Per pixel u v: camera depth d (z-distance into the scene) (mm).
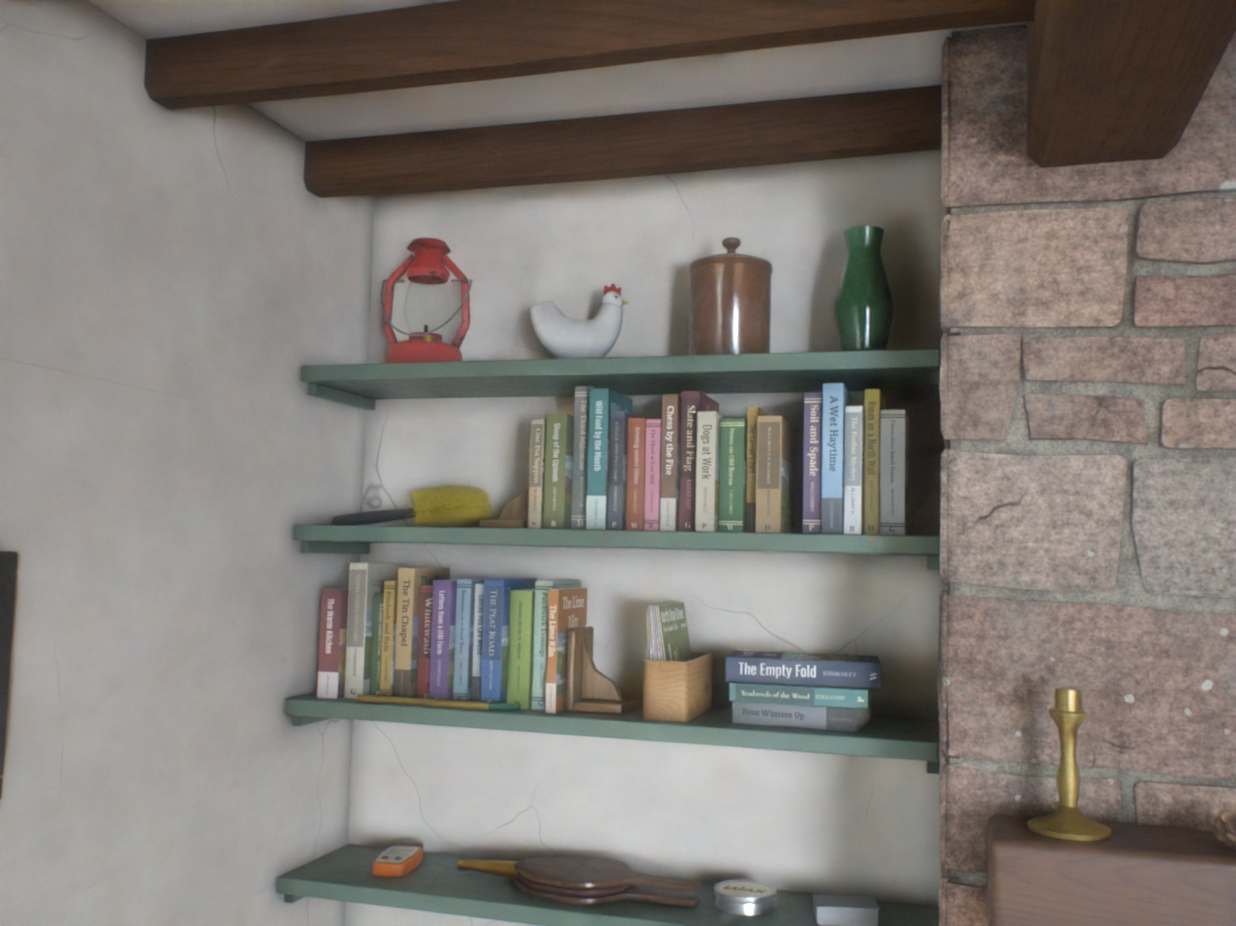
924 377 1812
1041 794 1445
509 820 2103
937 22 1356
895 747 1685
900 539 1707
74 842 1507
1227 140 1436
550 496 1911
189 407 1734
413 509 2045
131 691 1611
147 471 1643
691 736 1771
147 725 1645
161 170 1673
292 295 2003
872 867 1915
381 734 2186
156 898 1668
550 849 2074
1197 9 1064
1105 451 1459
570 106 1850
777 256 2045
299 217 2026
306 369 2016
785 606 1993
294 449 2009
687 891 1925
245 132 1869
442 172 1960
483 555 2156
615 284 2129
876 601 1950
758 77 1721
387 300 2089
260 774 1915
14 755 1414
